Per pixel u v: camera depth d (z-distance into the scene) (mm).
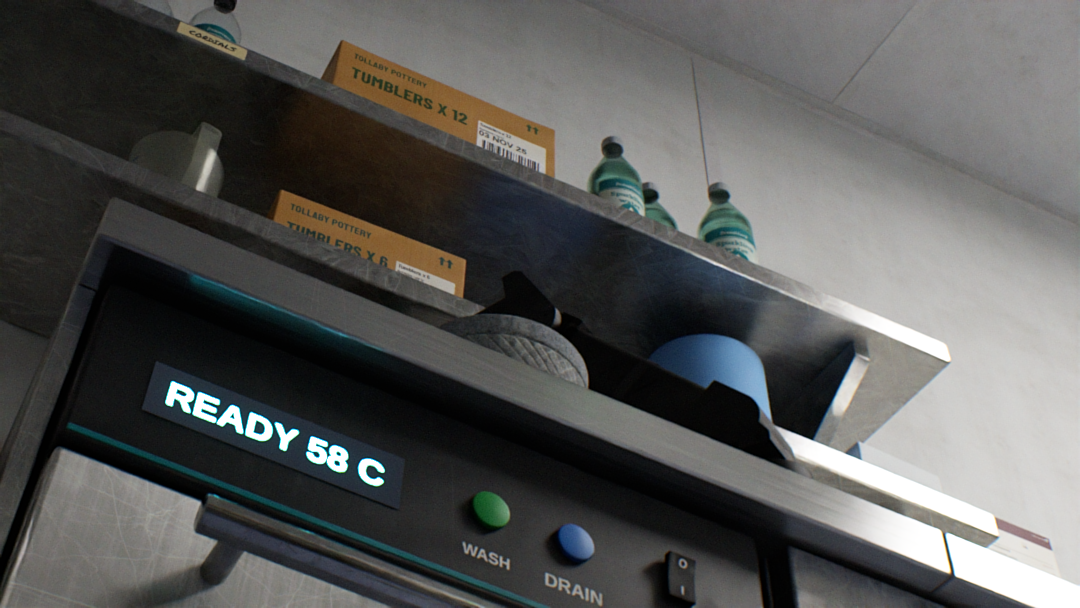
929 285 2462
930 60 2669
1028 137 2732
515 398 933
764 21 2684
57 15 1726
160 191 1506
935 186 2728
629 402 1219
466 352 947
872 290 2384
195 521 752
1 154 1504
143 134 1818
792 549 960
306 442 875
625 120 2483
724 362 1749
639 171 2383
